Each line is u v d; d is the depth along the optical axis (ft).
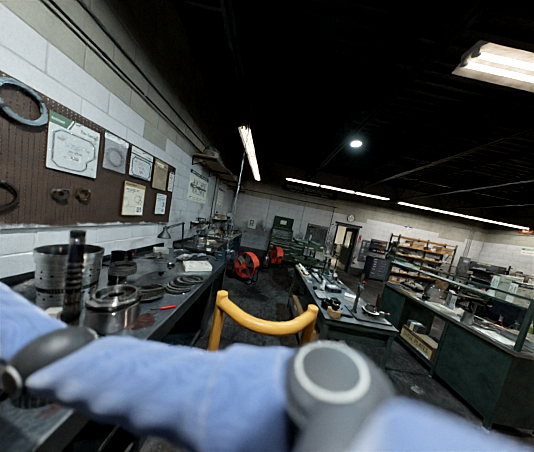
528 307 4.863
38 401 1.755
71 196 4.191
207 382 0.731
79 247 1.924
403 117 10.035
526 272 18.912
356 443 0.425
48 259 2.773
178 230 9.824
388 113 9.995
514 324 13.057
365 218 22.646
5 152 3.056
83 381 0.830
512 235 20.540
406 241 22.678
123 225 5.991
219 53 8.265
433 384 6.686
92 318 2.733
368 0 5.420
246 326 3.197
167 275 5.432
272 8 6.027
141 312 3.491
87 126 4.236
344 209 22.509
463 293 16.855
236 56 6.062
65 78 3.728
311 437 0.453
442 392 6.386
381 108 7.009
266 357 0.767
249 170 21.932
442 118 9.572
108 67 4.533
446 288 16.239
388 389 0.606
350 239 23.927
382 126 11.060
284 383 0.682
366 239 22.920
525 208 19.925
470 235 22.956
